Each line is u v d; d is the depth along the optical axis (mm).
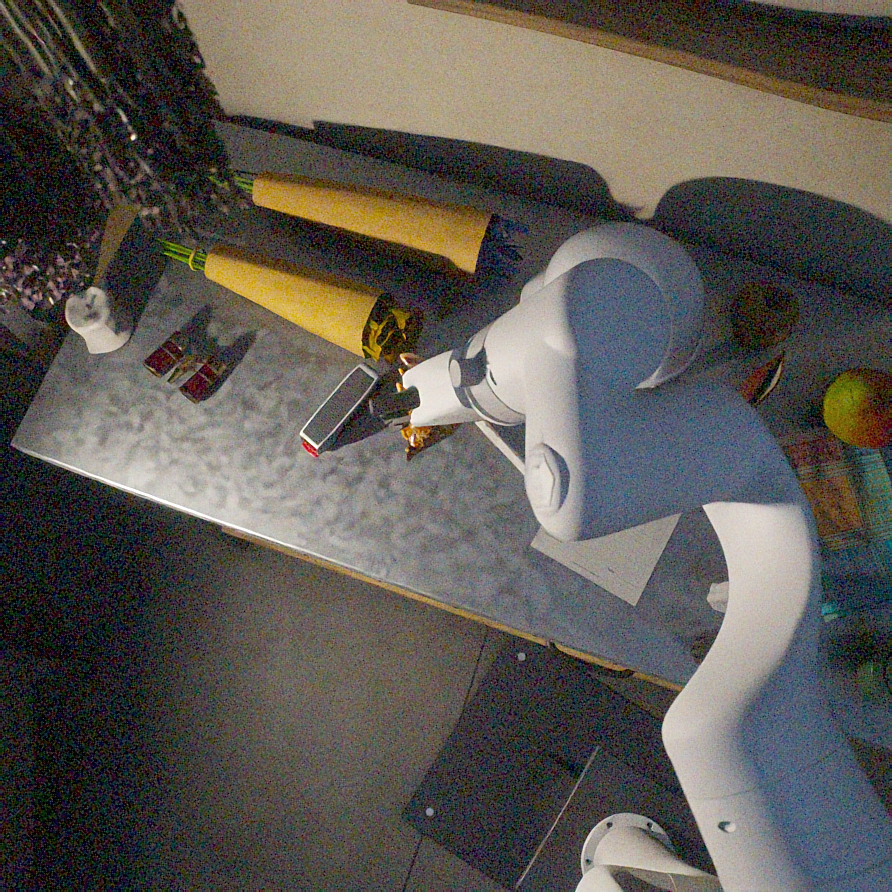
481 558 856
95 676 1633
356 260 998
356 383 872
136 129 253
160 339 964
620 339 351
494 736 1563
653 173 921
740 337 926
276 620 1668
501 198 1027
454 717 1589
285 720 1595
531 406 376
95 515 1762
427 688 1611
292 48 919
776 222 919
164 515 1758
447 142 1003
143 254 1011
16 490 1789
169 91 261
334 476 894
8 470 1807
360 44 877
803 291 967
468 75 871
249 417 923
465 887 1472
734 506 391
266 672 1630
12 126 315
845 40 701
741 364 932
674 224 1000
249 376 943
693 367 932
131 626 1671
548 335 359
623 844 794
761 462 371
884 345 938
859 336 943
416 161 1065
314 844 1508
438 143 1011
